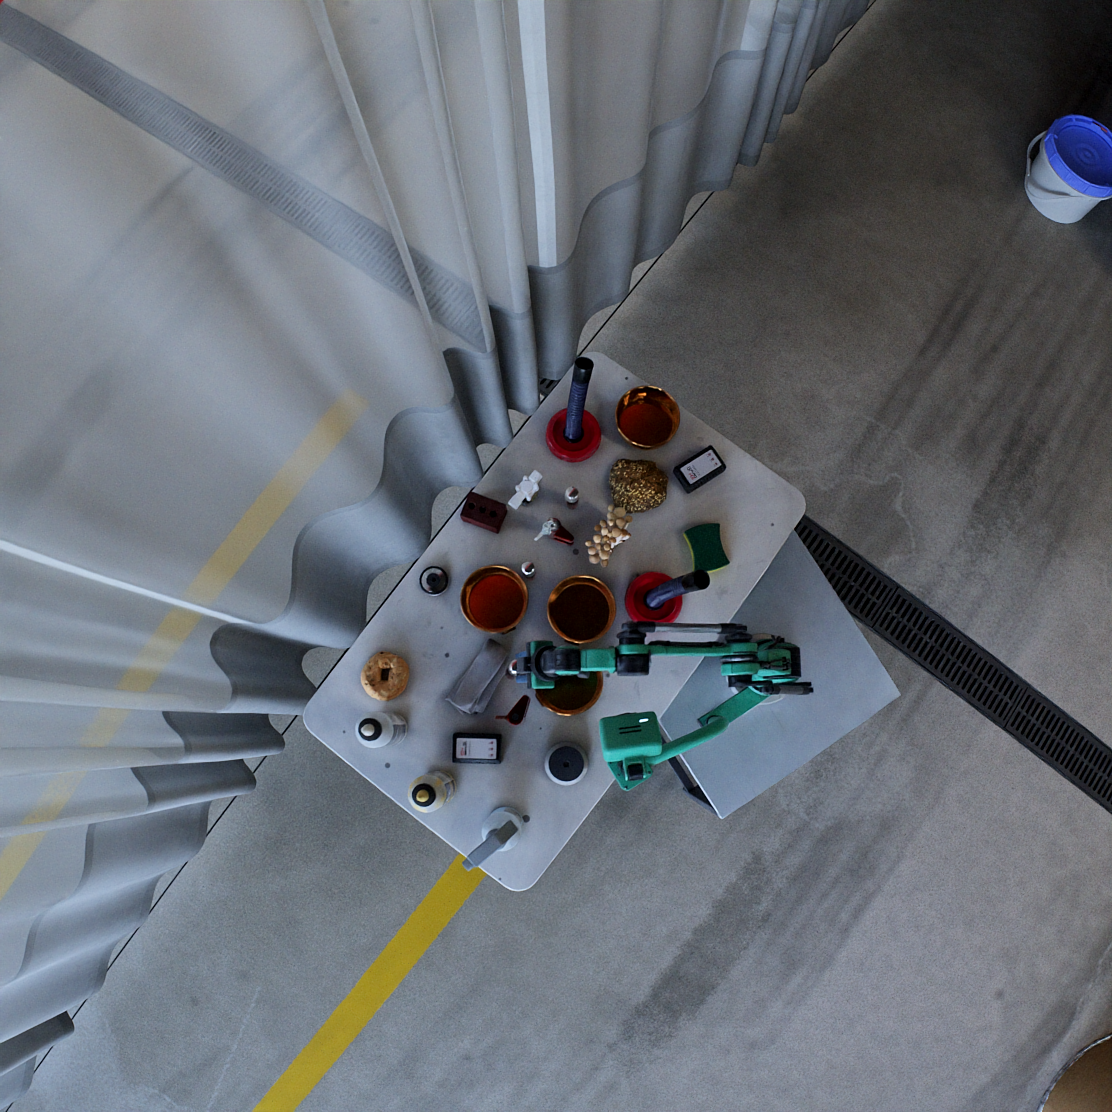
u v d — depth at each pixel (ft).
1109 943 7.053
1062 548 7.888
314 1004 7.218
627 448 5.689
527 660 4.669
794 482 8.104
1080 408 8.184
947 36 9.231
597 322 8.495
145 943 7.352
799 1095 6.910
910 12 9.317
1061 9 9.357
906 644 7.756
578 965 7.250
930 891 7.268
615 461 5.673
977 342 8.359
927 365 8.317
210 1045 7.136
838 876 7.337
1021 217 8.666
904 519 7.999
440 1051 7.107
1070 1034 6.880
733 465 5.645
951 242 8.607
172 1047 7.131
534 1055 7.081
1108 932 7.078
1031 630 7.734
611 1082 7.006
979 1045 6.920
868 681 5.815
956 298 8.467
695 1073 6.998
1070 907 7.157
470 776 5.284
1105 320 8.387
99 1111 6.977
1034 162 8.477
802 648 5.879
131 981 7.272
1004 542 7.921
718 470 5.535
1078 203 8.187
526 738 5.323
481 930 7.340
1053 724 7.541
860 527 7.996
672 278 8.576
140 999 7.234
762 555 5.517
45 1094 7.007
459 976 7.255
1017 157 8.837
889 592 7.882
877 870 7.333
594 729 5.323
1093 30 9.283
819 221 8.683
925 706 7.628
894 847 7.370
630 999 7.170
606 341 8.450
